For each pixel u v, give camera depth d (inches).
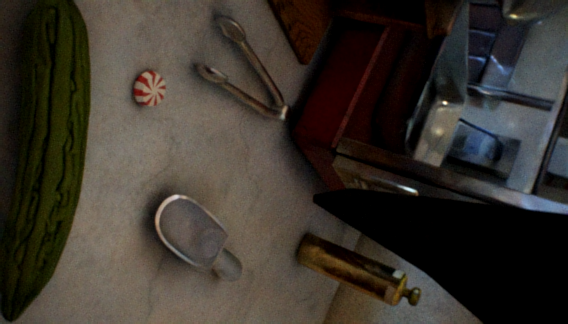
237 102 18.08
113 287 15.25
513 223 2.01
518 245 1.97
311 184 26.70
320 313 35.67
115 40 12.46
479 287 2.14
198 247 18.29
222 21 15.71
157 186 15.61
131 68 13.20
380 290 25.70
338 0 21.06
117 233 14.67
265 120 20.27
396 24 19.88
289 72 20.79
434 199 2.50
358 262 26.57
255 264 23.64
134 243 15.48
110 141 13.34
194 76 15.54
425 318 35.77
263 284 25.19
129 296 16.07
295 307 30.55
